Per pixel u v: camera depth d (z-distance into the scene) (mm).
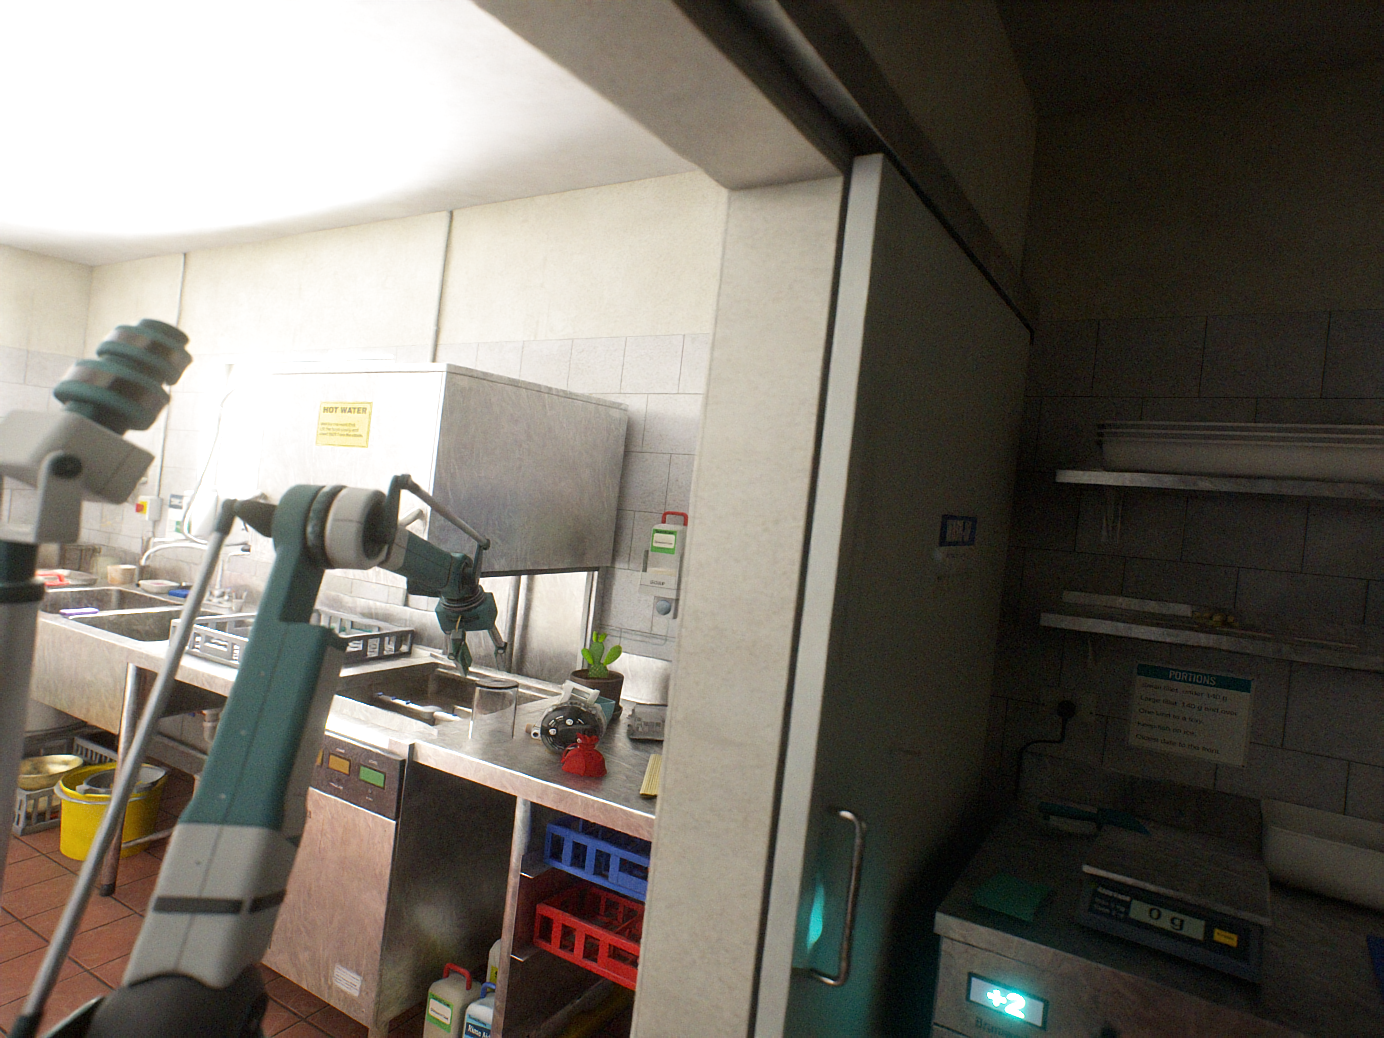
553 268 2613
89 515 4060
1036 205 1882
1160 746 1685
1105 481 1501
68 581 3394
